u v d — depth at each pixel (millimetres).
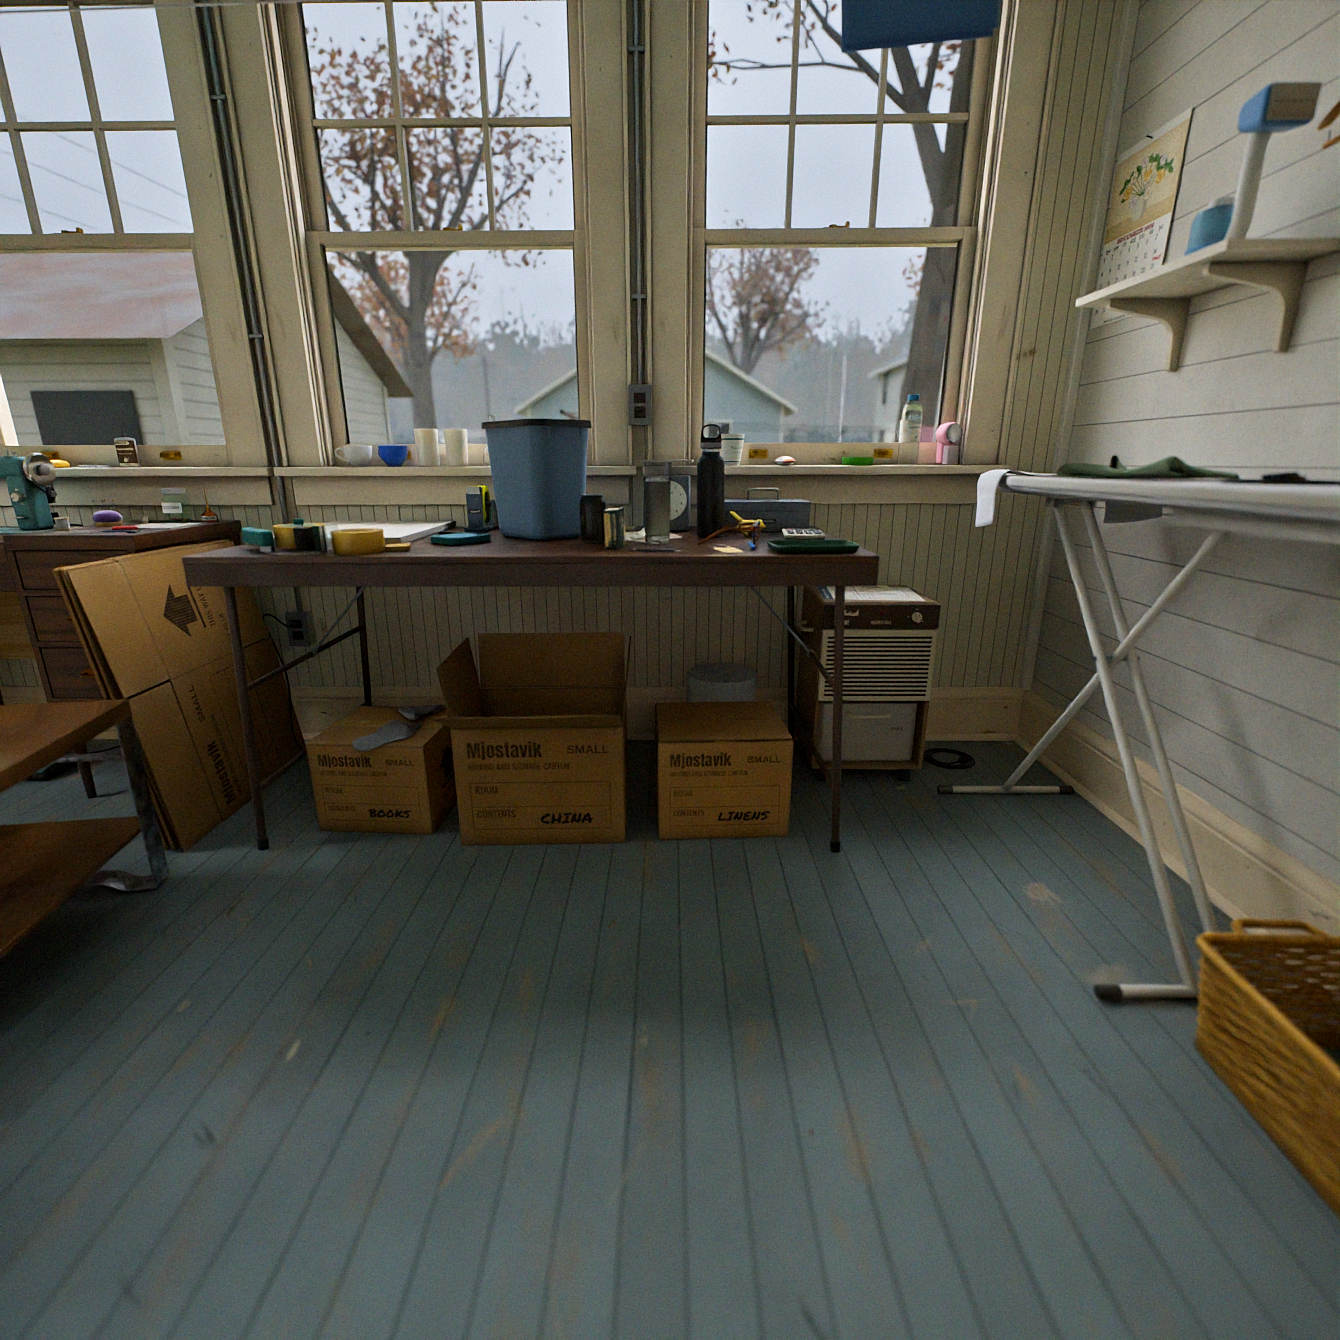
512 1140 1014
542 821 1773
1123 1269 850
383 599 2364
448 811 1952
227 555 1553
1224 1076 1095
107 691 1652
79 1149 1002
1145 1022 1222
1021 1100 1074
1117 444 1935
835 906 1543
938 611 1942
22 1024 1226
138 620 1730
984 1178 958
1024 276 2032
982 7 1360
